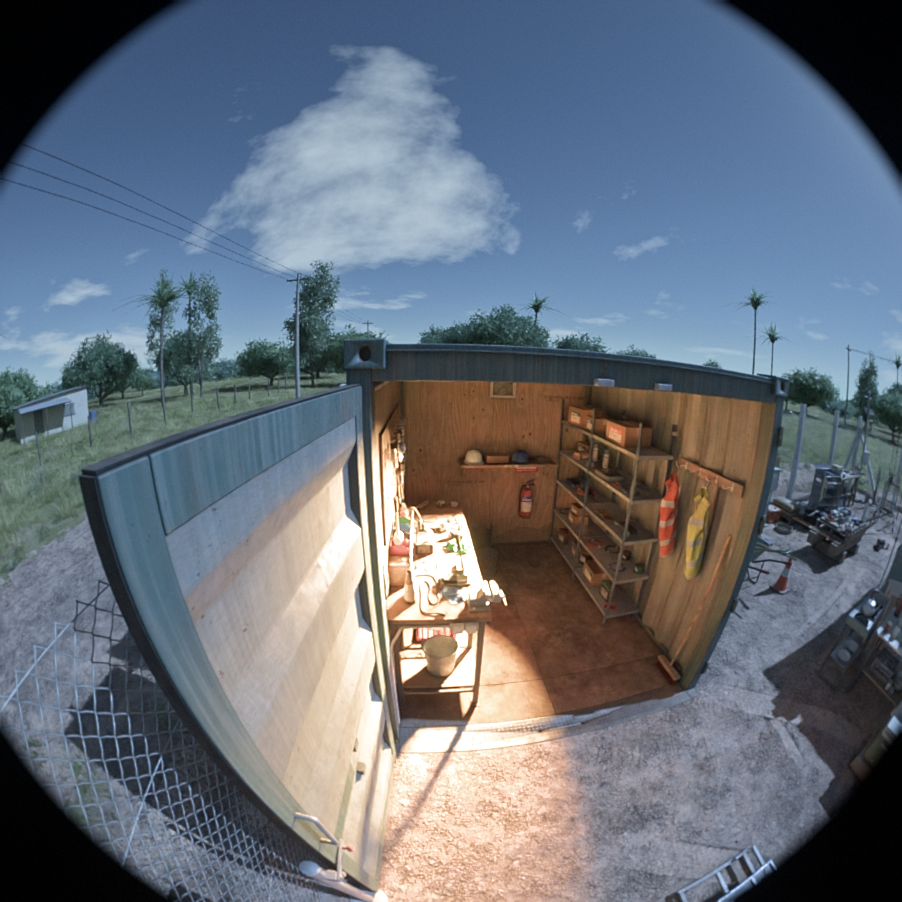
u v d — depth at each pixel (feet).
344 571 3.668
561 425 14.622
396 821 4.341
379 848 3.415
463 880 2.957
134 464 0.959
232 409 59.240
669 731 5.872
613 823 3.828
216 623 1.549
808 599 8.930
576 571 12.907
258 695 1.722
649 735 5.932
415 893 2.603
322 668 2.768
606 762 5.475
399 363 4.660
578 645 9.530
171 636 1.044
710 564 7.329
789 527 14.981
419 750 6.203
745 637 8.311
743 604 9.979
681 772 4.576
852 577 8.889
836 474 14.401
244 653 1.771
